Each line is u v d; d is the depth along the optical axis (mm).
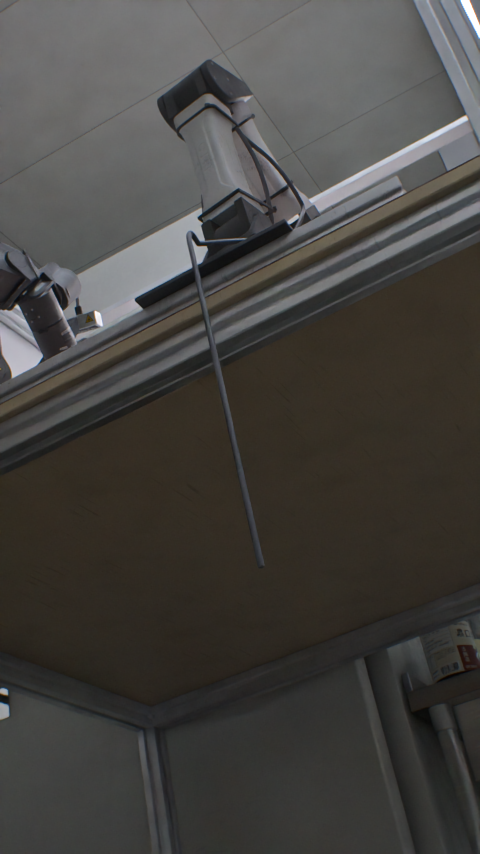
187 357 1139
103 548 1548
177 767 2169
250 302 1127
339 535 1650
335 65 3036
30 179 3185
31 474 1349
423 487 1567
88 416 1194
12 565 1542
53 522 1460
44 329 1624
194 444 1358
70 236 3411
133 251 3026
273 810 2030
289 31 2913
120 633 1814
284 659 2040
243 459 1410
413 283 1165
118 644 1852
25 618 1698
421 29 2985
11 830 2299
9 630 1725
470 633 2200
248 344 1138
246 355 1151
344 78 3080
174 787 2153
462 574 1865
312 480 1491
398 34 2985
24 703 2430
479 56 1100
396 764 2029
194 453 1376
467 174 1042
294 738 2072
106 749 2270
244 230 1283
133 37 2841
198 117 1392
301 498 1529
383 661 2131
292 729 2082
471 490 1603
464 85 1093
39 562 1549
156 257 2968
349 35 2959
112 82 2948
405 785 2003
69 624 1747
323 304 1109
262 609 1837
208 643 1922
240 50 2936
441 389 1354
